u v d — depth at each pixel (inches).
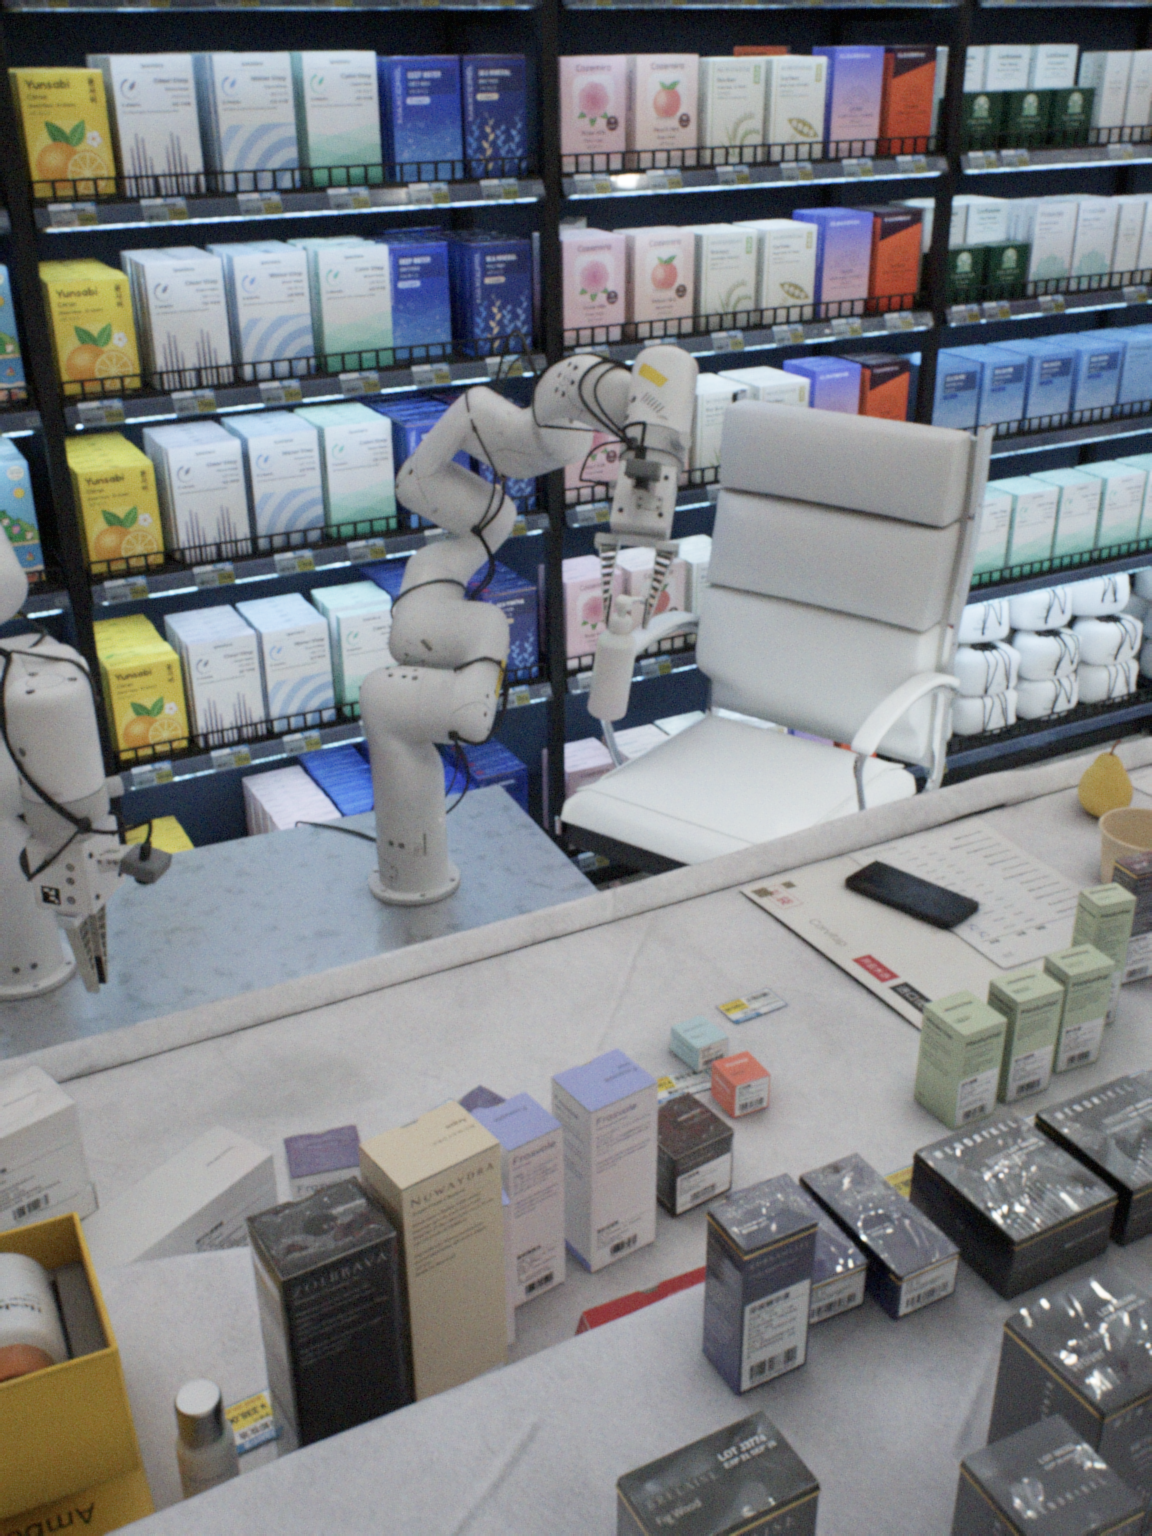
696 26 122.63
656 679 145.97
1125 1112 36.21
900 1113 59.55
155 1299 41.63
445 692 75.60
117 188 92.82
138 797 125.44
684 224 128.88
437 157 102.04
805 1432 30.20
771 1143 58.03
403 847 79.33
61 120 90.55
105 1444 29.95
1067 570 144.28
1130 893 65.27
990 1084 58.54
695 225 129.41
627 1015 65.58
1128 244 133.63
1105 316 154.04
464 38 113.19
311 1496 28.96
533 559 134.47
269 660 110.19
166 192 95.05
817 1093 60.71
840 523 109.71
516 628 119.21
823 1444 29.94
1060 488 141.75
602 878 133.88
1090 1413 25.78
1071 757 156.46
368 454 108.40
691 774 108.48
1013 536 140.58
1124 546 148.19
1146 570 159.66
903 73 116.38
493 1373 31.74
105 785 55.81
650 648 126.04
